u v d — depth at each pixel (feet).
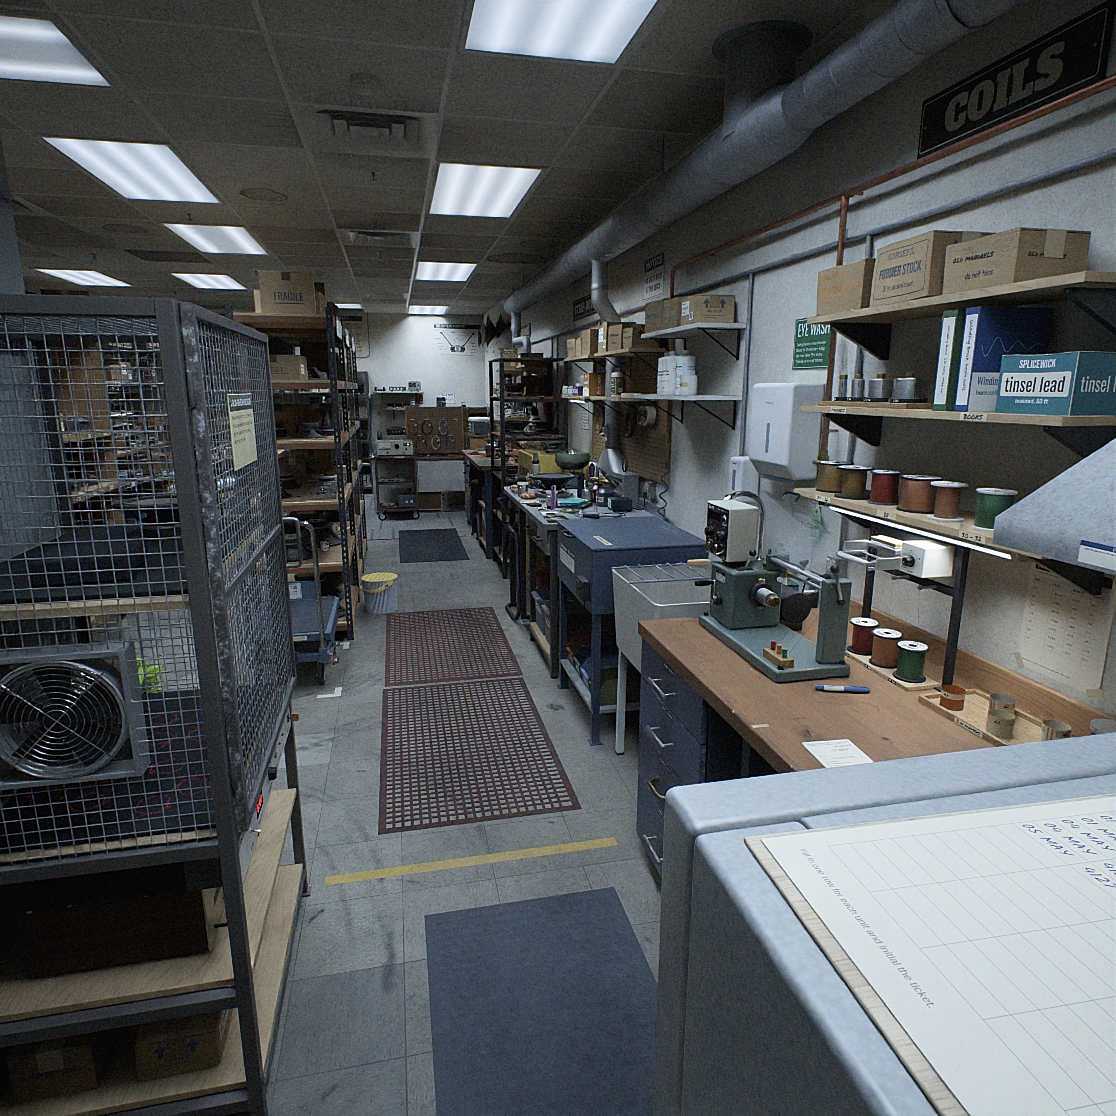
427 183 13.437
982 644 6.176
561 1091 5.530
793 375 8.879
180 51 8.166
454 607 17.764
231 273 24.010
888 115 7.000
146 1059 5.177
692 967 1.405
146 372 20.386
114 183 13.375
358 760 10.466
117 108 9.847
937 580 6.659
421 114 10.066
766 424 8.731
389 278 25.091
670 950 1.563
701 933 1.352
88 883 5.146
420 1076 5.661
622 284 15.168
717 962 1.286
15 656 4.192
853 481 6.786
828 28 7.655
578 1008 6.273
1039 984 1.003
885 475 6.392
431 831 8.789
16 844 4.621
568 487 16.953
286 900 7.049
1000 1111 0.827
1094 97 4.978
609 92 9.321
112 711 4.390
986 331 5.140
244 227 16.950
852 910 1.145
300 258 21.226
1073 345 5.220
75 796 5.164
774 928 1.129
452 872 8.045
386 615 17.139
